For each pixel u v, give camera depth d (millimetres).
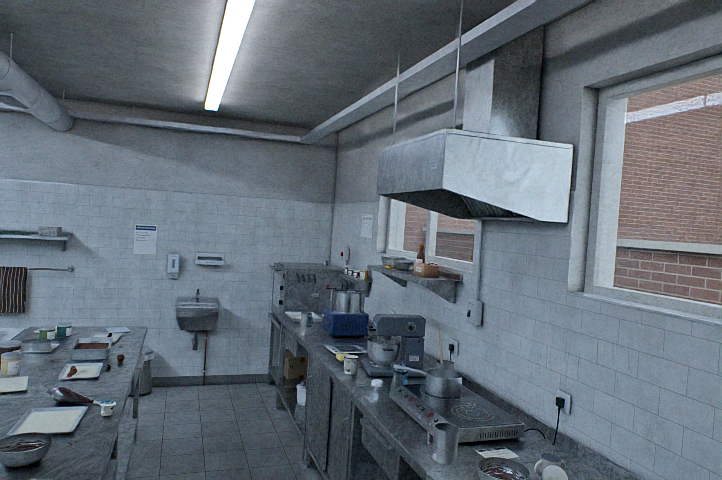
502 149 2195
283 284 5107
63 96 4584
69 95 4883
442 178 2115
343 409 3132
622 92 2189
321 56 3241
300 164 5801
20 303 4912
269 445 4200
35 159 4988
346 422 3066
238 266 5631
